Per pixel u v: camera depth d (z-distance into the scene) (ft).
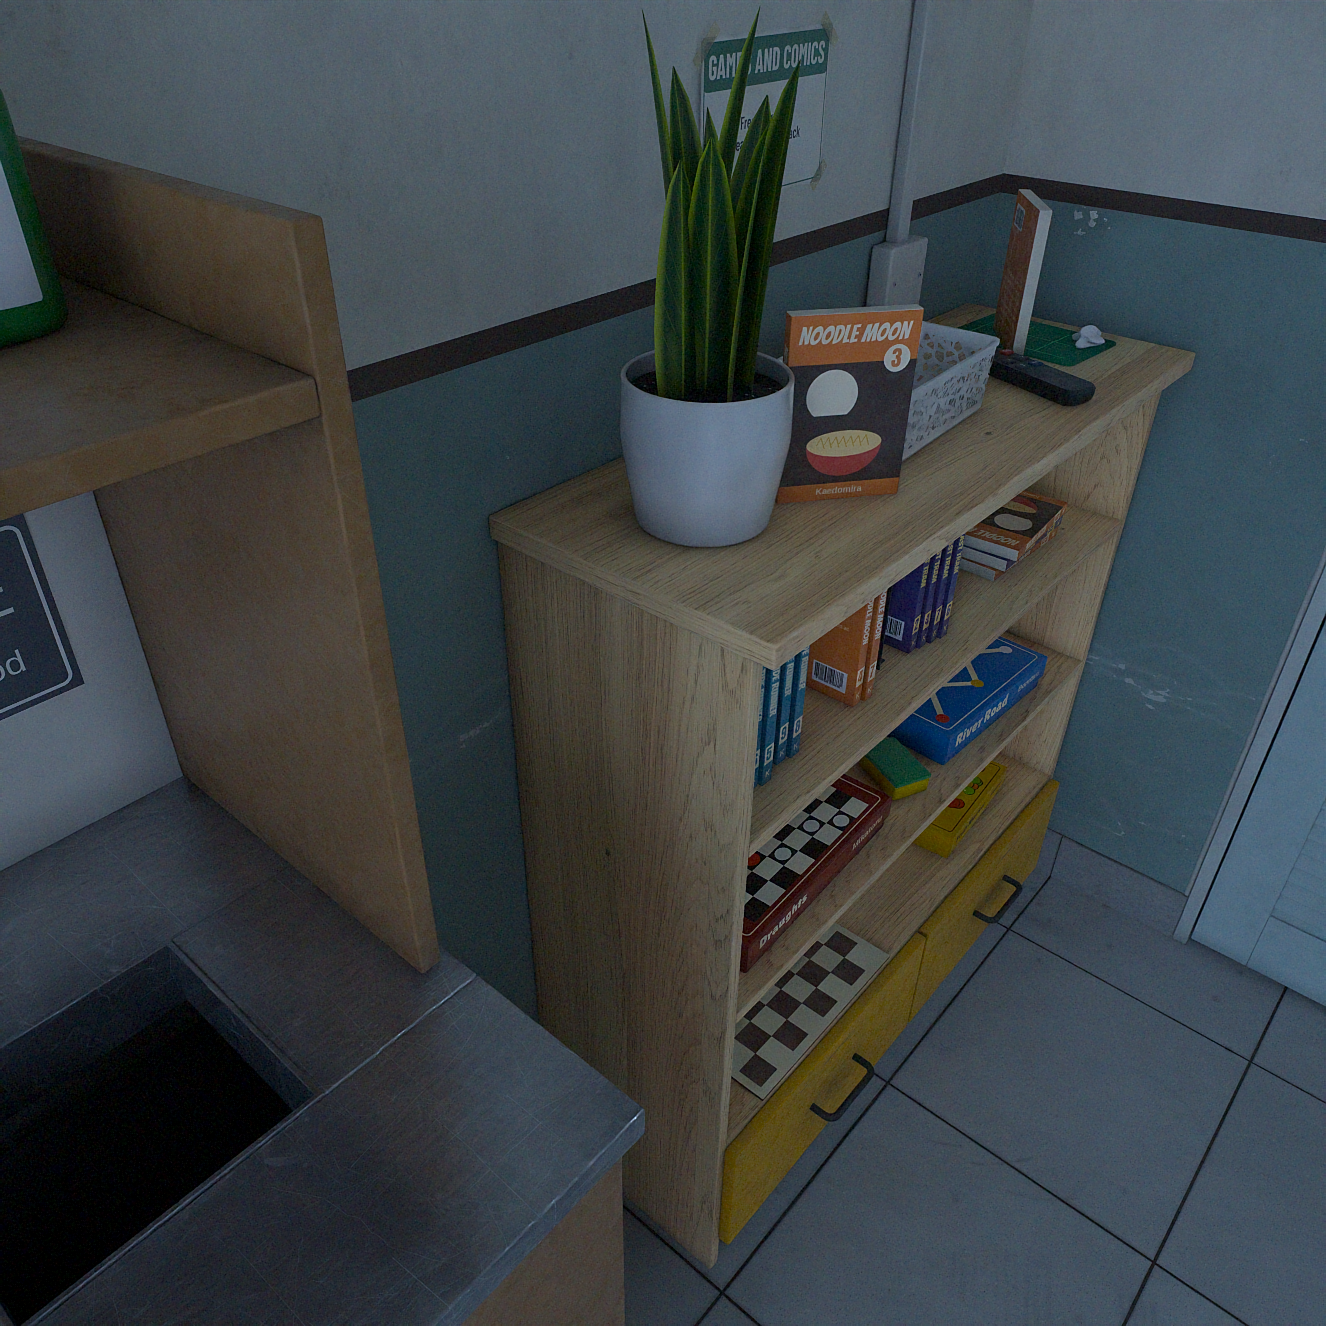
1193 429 4.841
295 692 2.015
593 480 3.435
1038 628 5.516
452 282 2.819
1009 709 5.086
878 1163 4.950
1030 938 6.060
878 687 3.871
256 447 1.699
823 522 3.211
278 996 2.163
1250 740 5.281
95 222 1.734
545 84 2.804
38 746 2.391
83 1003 2.159
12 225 1.518
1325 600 4.769
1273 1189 4.867
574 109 2.907
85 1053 2.211
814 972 4.721
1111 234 4.719
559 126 2.890
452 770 3.569
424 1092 1.990
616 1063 4.293
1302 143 4.131
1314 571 4.760
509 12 2.641
